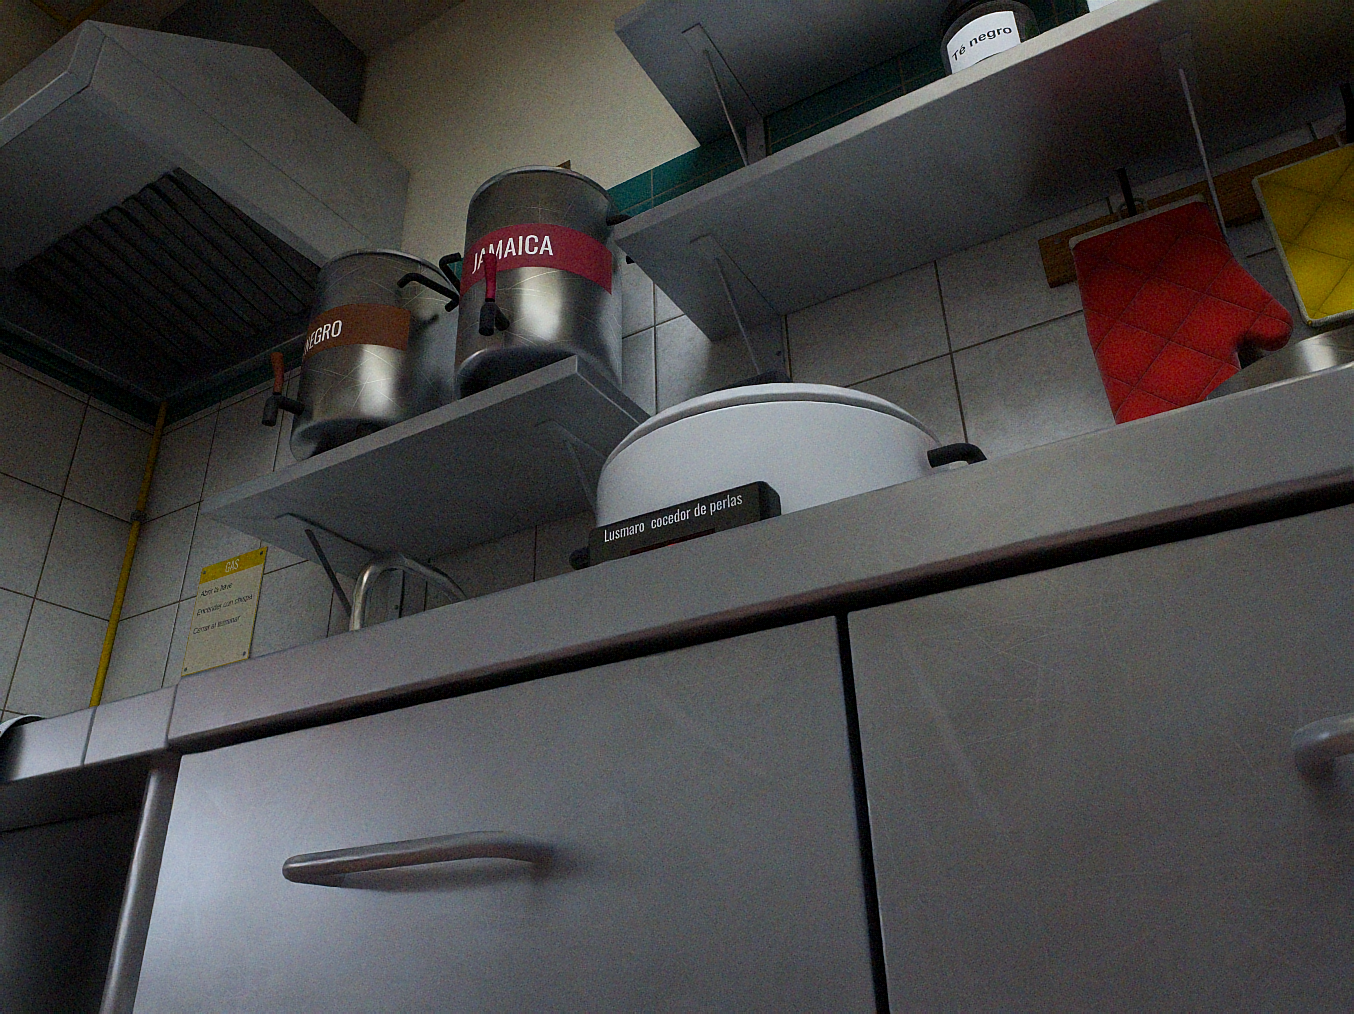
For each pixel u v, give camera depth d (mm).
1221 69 998
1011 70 994
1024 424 1102
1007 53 998
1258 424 329
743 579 410
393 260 1476
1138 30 956
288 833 503
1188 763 311
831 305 1302
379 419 1361
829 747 373
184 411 2068
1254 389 335
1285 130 1070
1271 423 327
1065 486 355
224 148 1561
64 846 755
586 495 1219
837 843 359
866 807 370
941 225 1188
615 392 1153
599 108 1721
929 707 360
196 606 1776
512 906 419
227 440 1940
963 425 1140
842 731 373
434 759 472
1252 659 313
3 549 1765
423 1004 424
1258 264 1035
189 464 1980
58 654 1801
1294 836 291
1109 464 350
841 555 391
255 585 1710
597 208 1355
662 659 426
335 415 1355
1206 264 997
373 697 498
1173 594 332
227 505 1347
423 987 427
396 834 466
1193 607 327
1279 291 1014
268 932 485
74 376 1961
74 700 1805
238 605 1713
